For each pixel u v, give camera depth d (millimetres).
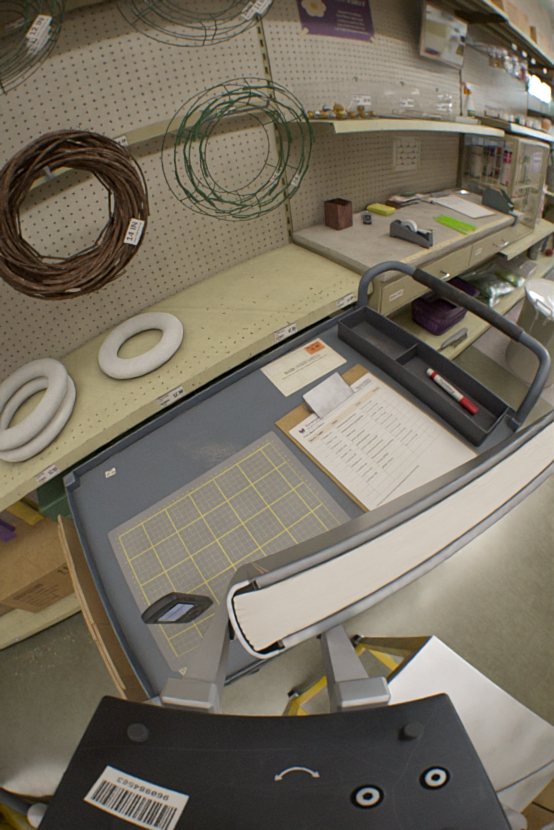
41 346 863
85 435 707
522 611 922
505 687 739
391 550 83
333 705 82
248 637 72
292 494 538
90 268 575
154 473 603
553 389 1557
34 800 300
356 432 592
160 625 422
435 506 90
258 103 706
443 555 82
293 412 643
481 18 525
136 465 619
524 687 705
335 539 103
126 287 925
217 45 545
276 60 647
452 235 1019
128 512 557
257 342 823
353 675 91
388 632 1023
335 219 1072
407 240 1006
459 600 1035
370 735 58
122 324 892
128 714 64
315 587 78
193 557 490
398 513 88
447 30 618
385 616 1066
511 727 213
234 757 53
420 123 769
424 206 1228
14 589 902
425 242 944
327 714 69
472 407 568
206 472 587
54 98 453
